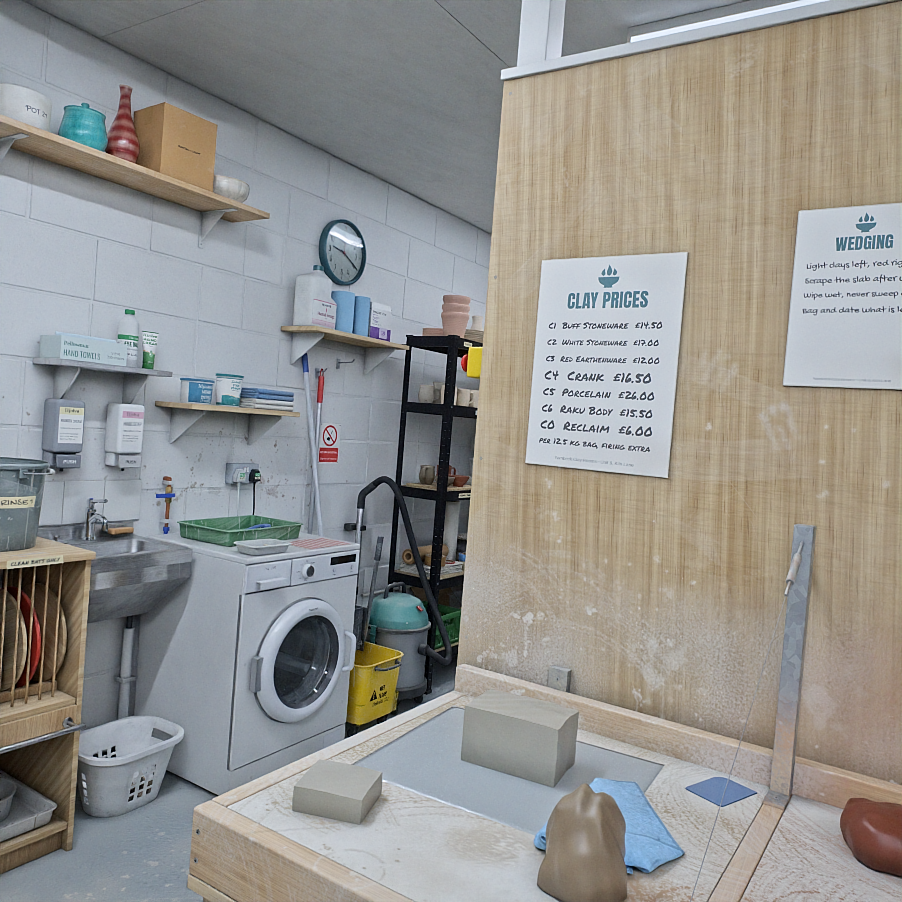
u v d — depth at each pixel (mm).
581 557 1535
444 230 4471
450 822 1087
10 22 2415
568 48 2467
